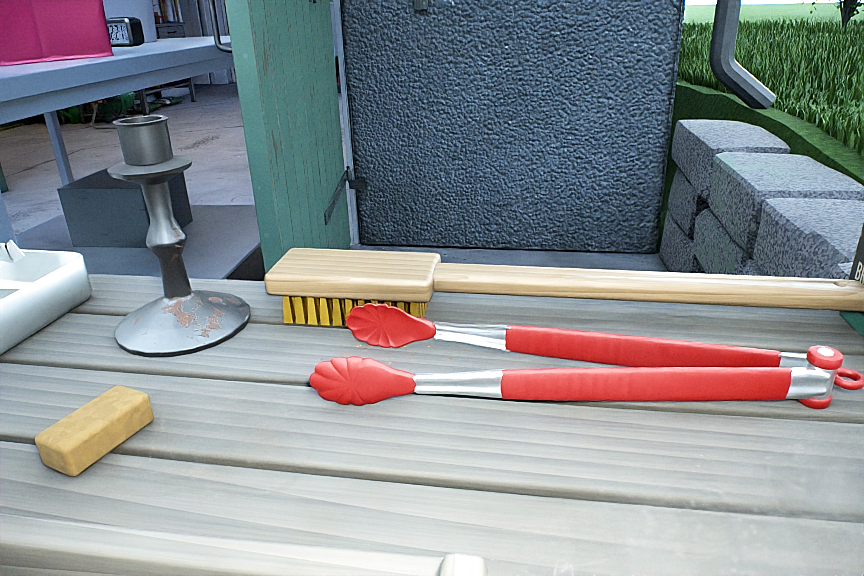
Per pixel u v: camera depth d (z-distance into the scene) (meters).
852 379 0.313
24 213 3.219
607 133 2.264
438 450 0.295
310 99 1.791
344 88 2.353
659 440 0.296
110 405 0.305
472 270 0.401
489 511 0.258
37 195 3.543
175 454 0.302
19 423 0.324
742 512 0.259
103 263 1.889
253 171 1.324
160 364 0.376
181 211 2.159
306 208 1.689
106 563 0.188
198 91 7.986
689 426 0.304
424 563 0.179
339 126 2.352
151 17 1.898
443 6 2.179
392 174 2.469
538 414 0.318
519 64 2.217
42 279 0.417
